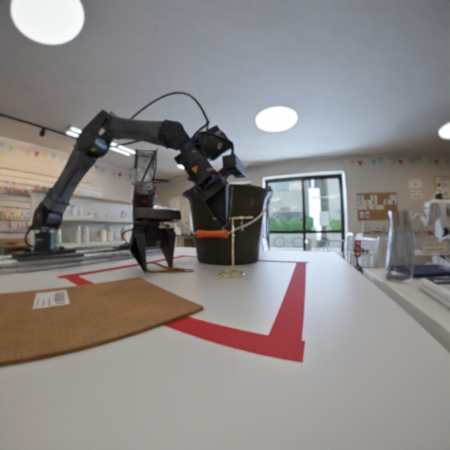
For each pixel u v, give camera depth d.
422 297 0.269
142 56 1.173
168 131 0.411
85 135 0.407
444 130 1.512
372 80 1.259
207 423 0.071
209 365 0.122
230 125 2.413
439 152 2.226
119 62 1.187
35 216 0.402
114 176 3.800
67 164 0.411
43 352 0.099
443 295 0.215
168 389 0.095
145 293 0.273
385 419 0.053
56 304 0.192
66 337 0.128
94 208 1.846
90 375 0.095
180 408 0.081
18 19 0.421
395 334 0.127
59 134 2.122
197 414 0.077
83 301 0.216
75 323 0.156
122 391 0.087
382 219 2.889
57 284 0.284
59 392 0.072
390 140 2.309
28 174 2.175
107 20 0.765
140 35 0.962
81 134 0.407
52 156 2.530
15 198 2.013
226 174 0.412
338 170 3.264
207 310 0.228
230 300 0.263
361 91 1.453
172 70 1.383
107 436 0.054
